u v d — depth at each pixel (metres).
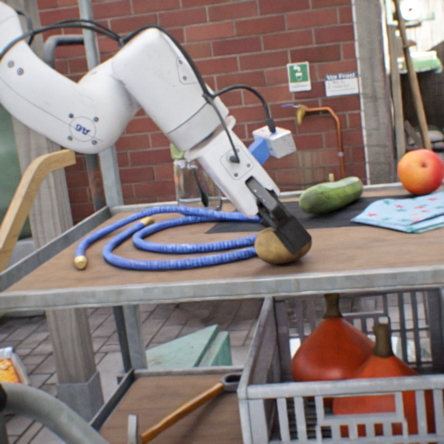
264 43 3.995
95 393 2.718
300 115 3.879
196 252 1.136
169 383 1.523
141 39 0.917
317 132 4.049
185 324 3.539
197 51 4.065
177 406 1.420
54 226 2.567
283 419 1.052
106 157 1.509
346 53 3.934
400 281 0.915
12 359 3.194
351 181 1.323
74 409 2.692
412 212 1.183
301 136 4.061
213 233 1.242
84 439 0.615
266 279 0.944
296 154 4.086
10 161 3.783
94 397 2.707
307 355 1.288
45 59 1.954
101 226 1.398
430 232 1.094
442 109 8.283
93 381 2.710
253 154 0.987
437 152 7.273
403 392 1.080
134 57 0.913
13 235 1.690
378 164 4.022
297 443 1.050
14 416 2.807
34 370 3.216
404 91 8.318
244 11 3.980
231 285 0.953
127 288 0.978
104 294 0.985
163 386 1.513
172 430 1.333
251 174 0.952
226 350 2.441
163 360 2.245
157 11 4.063
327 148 4.058
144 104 0.945
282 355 1.438
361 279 0.923
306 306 3.580
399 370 1.097
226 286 0.954
